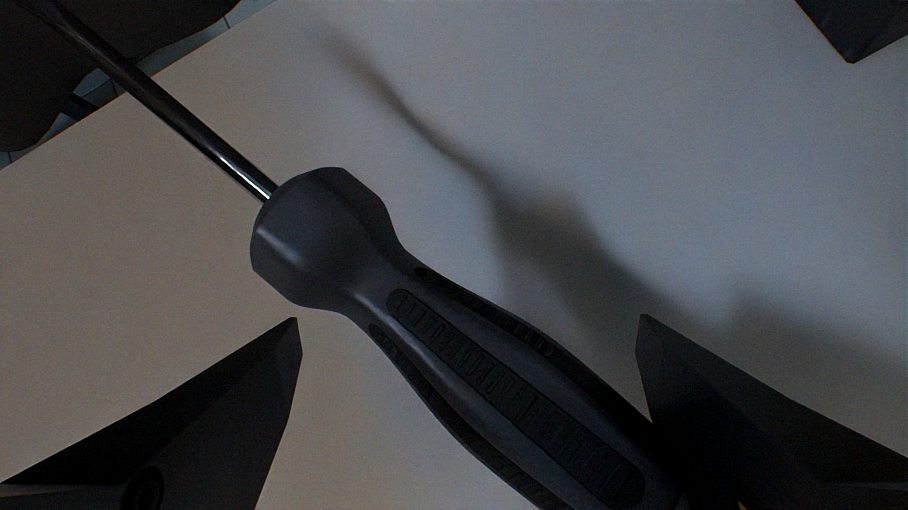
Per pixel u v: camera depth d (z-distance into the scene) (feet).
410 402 0.615
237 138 0.738
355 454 0.615
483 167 0.657
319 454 0.623
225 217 0.715
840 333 0.542
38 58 0.754
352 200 0.376
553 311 0.604
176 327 0.695
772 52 0.616
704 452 0.316
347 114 0.711
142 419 0.280
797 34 0.614
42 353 0.729
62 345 0.725
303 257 0.360
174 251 0.720
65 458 0.250
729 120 0.610
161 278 0.715
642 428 0.358
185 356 0.684
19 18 0.701
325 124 0.714
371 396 0.625
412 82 0.702
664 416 0.361
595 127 0.639
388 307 0.367
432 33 0.711
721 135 0.608
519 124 0.659
